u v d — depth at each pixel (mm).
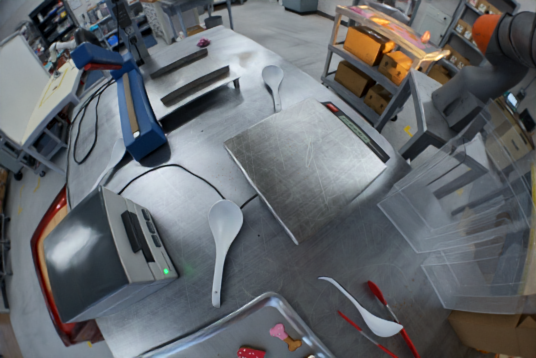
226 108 397
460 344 158
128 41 412
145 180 326
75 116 422
